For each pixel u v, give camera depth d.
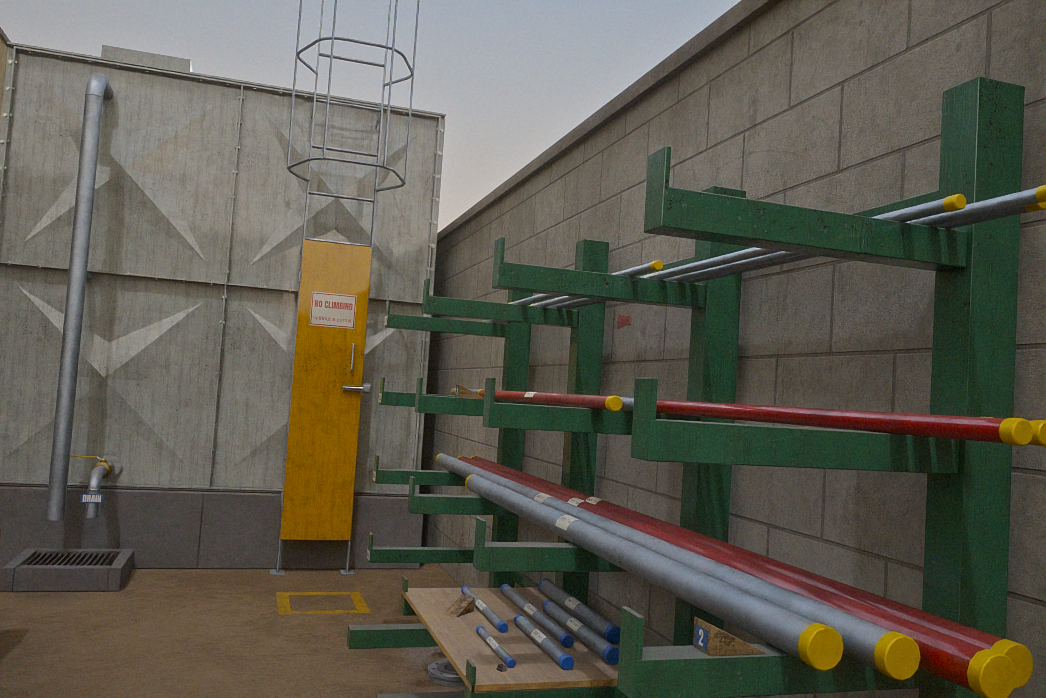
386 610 4.275
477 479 3.011
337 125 5.354
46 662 3.211
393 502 5.259
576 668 2.167
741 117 2.381
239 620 3.931
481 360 4.858
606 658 2.216
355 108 5.392
